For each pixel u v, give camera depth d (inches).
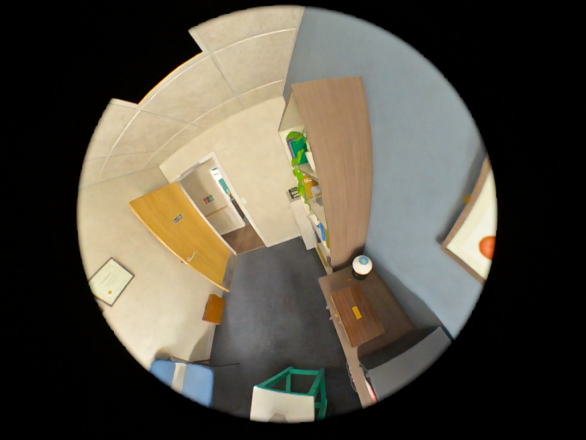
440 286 7.92
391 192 15.12
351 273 29.23
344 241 26.52
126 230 25.45
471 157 3.23
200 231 65.19
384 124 10.96
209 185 107.51
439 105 3.86
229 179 61.65
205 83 18.03
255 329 42.90
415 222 11.86
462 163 4.19
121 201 25.03
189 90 17.27
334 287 27.91
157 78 8.69
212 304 50.37
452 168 5.28
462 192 4.88
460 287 5.05
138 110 11.75
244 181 63.84
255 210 75.01
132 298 18.88
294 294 54.42
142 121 15.31
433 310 8.40
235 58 14.26
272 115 47.48
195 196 110.40
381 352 10.23
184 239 50.52
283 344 34.73
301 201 55.78
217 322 46.22
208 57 10.99
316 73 16.15
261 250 93.16
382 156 14.12
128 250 24.28
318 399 14.00
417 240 11.97
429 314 8.99
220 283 62.61
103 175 15.99
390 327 14.37
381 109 10.03
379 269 24.38
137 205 29.22
